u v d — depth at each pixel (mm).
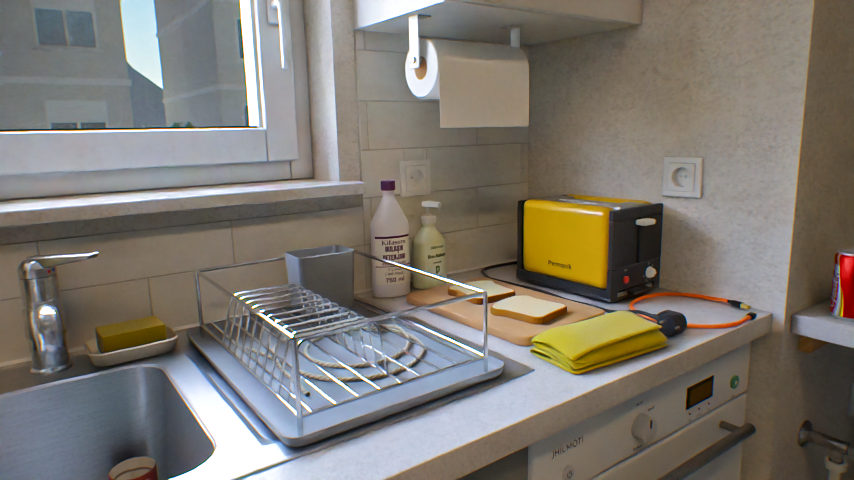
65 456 835
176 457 825
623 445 879
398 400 732
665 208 1205
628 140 1257
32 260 828
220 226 1063
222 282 1079
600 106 1305
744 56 1041
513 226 1506
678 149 1166
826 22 980
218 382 826
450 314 1058
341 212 1205
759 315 1043
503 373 815
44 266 827
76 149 1004
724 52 1068
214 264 1066
